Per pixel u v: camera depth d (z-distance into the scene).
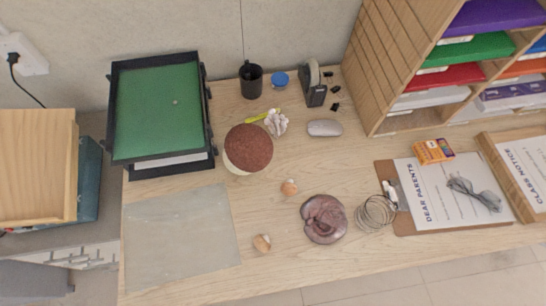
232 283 0.727
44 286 1.183
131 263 0.751
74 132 0.777
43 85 0.936
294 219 0.798
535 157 0.861
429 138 0.908
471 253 0.754
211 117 0.951
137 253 0.762
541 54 0.665
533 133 0.898
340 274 0.734
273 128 0.886
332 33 0.941
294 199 0.824
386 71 0.742
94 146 0.920
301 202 0.819
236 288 0.722
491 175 0.847
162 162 0.859
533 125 0.925
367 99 0.867
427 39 0.577
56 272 1.266
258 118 0.935
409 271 1.419
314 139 0.910
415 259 0.748
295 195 0.829
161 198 0.829
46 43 0.803
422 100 0.773
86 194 0.831
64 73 0.907
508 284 1.389
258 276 0.734
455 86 0.787
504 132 0.901
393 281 1.400
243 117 0.950
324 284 1.397
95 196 0.879
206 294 0.717
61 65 0.878
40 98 0.985
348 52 0.949
